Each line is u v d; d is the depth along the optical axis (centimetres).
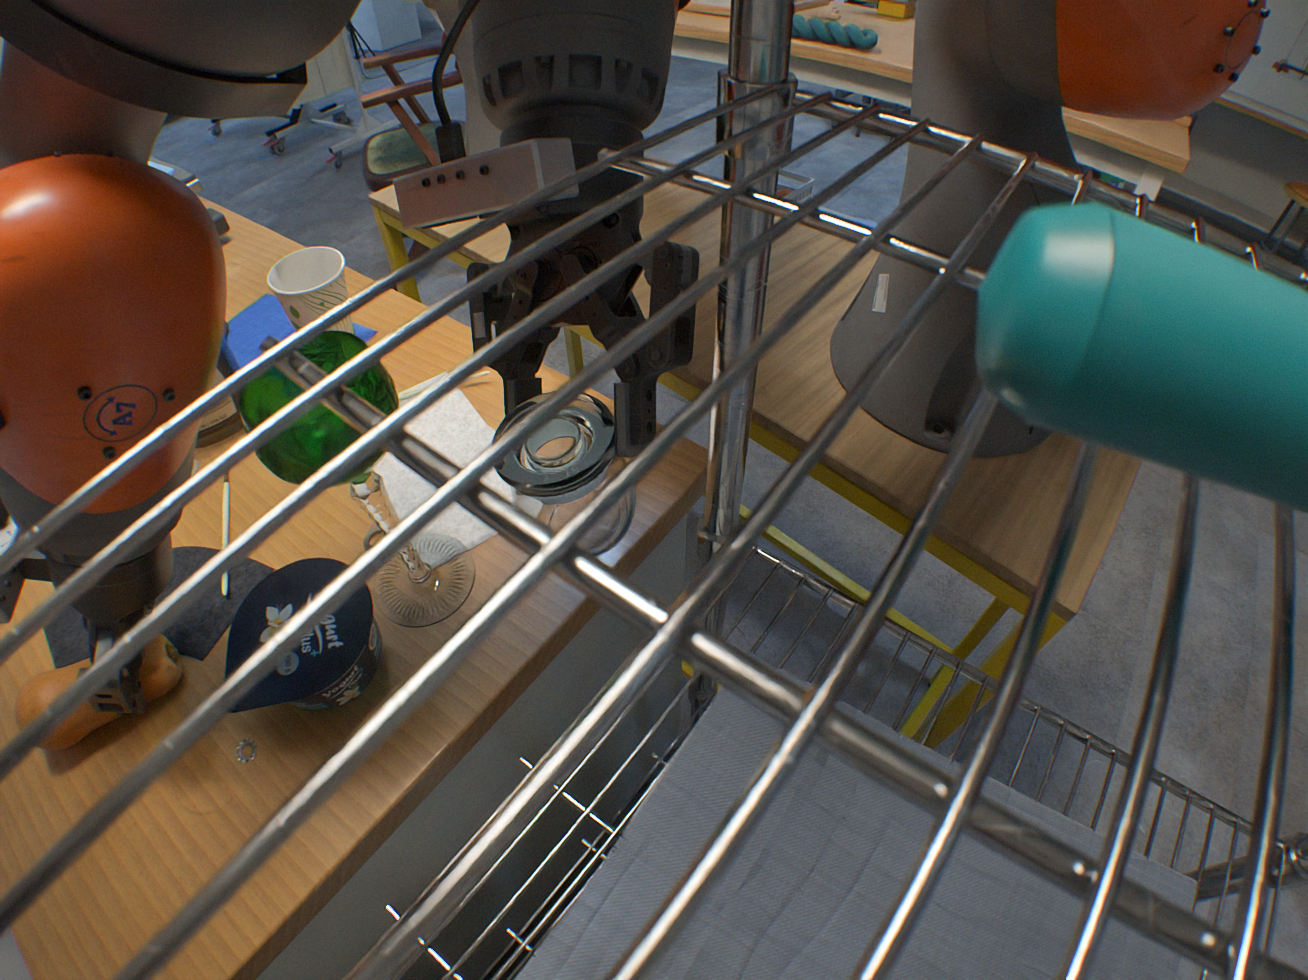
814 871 28.6
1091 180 16.3
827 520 149.6
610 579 8.0
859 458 52.9
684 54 146.1
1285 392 5.1
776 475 158.7
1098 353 5.7
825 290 11.7
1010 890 27.2
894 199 262.1
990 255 42.8
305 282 60.4
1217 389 5.4
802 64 130.8
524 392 35.3
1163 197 272.6
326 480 8.8
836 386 58.7
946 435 52.8
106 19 13.7
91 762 36.0
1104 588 135.1
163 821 34.0
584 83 26.5
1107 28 26.3
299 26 17.3
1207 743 108.8
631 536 49.5
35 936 27.9
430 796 41.8
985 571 47.8
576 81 26.4
